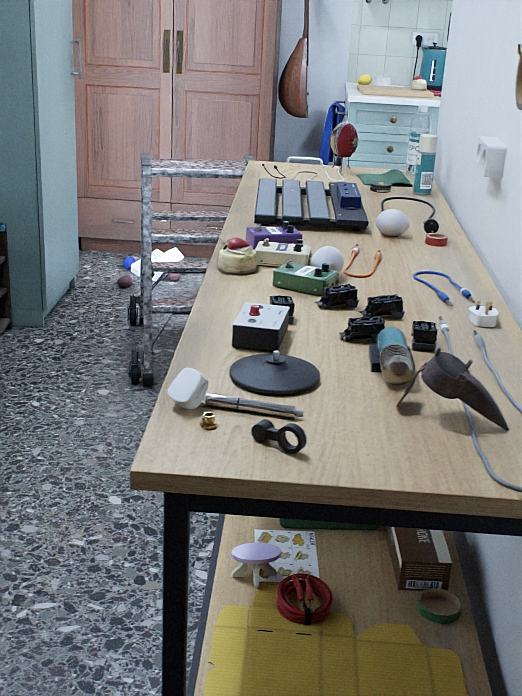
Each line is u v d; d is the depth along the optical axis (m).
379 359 1.424
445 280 1.835
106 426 2.999
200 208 4.685
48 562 2.300
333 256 1.763
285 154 5.146
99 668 1.962
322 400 1.281
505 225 1.835
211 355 1.411
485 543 1.817
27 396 3.177
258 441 1.156
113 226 4.748
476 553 1.893
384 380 1.356
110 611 2.137
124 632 2.072
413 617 1.713
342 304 1.666
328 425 1.210
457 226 2.255
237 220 2.197
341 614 1.706
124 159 4.613
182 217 3.516
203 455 1.117
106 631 2.072
